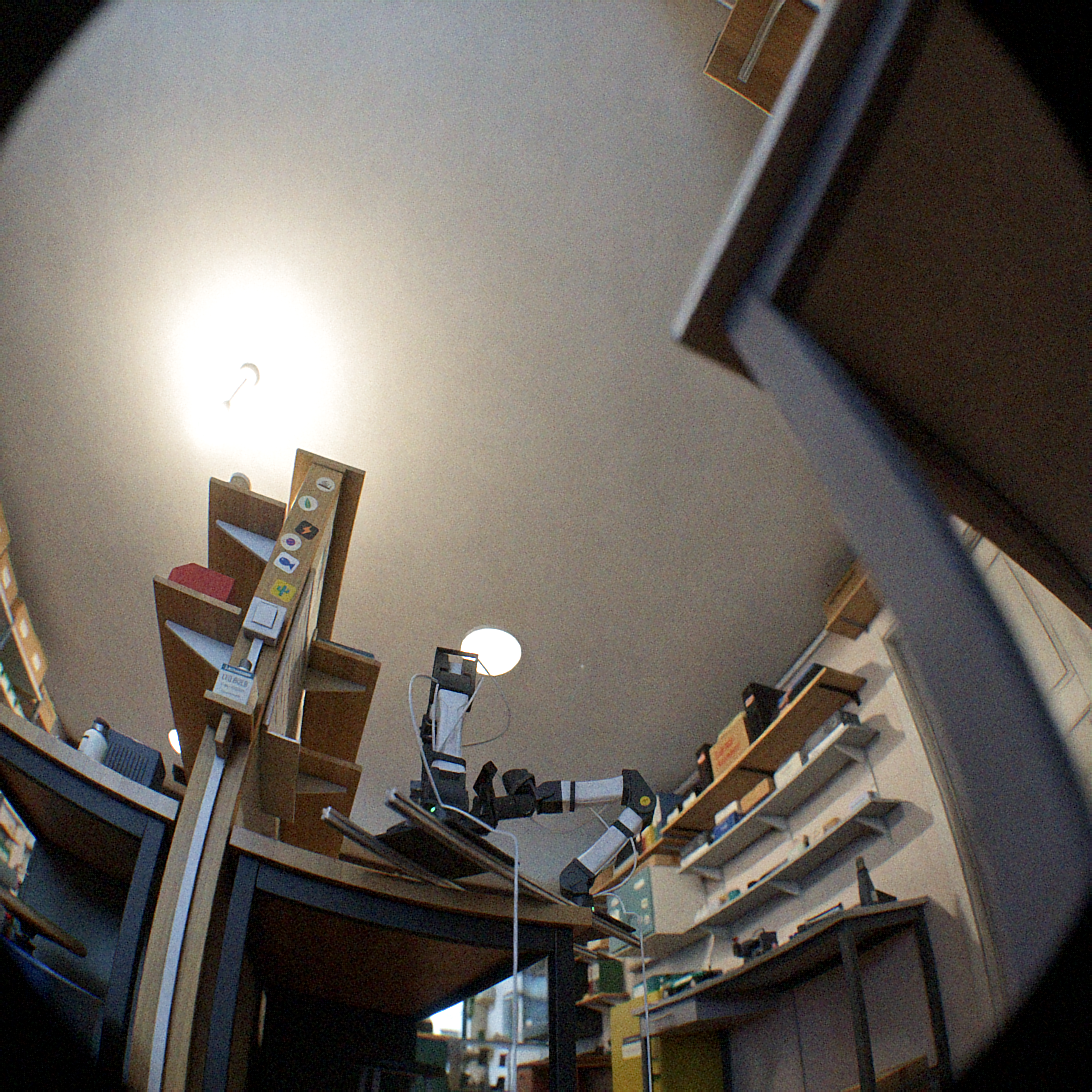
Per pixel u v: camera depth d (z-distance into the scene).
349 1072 1.628
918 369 0.452
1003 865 0.121
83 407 2.063
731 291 0.425
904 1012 1.483
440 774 1.052
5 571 2.310
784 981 2.144
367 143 1.586
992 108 0.291
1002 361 0.436
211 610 1.174
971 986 1.251
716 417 2.182
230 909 0.780
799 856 2.223
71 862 1.108
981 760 0.146
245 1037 1.348
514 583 2.665
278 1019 1.670
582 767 3.576
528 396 2.140
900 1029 1.452
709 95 1.486
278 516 1.466
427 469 2.317
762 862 2.741
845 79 0.306
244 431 2.192
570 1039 0.840
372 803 3.920
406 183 1.676
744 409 2.158
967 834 1.668
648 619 2.805
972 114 0.301
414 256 1.826
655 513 2.444
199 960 0.670
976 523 0.556
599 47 1.410
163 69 1.298
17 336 1.801
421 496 2.391
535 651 2.928
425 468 2.314
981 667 0.159
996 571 1.940
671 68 1.439
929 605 0.192
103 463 2.244
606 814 3.974
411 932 0.909
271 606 1.187
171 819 0.814
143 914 0.687
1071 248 0.347
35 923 0.660
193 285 1.814
